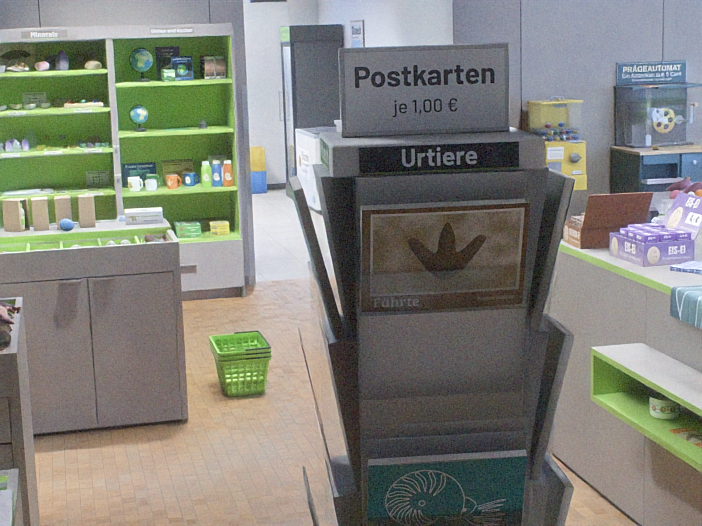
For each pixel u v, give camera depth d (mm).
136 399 5985
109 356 5919
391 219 1098
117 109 8938
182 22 8958
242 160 9227
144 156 9039
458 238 1114
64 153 8526
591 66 9753
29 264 5760
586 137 9842
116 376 5943
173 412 6038
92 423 5954
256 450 5629
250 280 9393
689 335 4147
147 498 5081
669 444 3916
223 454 5589
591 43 9721
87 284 5915
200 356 7324
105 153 8970
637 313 4513
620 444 4733
